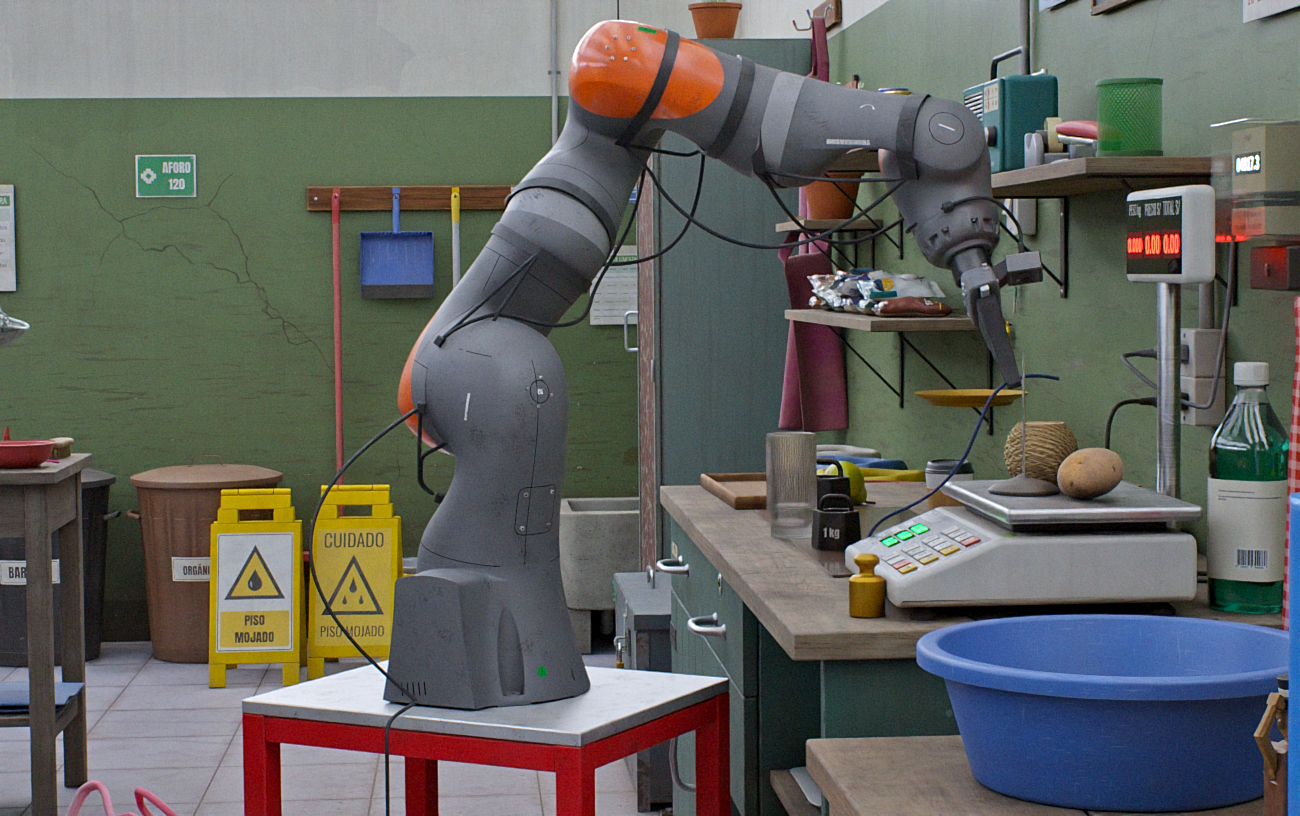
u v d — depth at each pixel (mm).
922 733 2425
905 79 4987
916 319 4076
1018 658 2183
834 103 2800
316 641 7098
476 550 2708
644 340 6709
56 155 7776
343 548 7168
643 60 2778
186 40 7789
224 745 6126
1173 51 3102
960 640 2139
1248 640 2130
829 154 2801
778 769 2955
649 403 6556
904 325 4071
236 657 6992
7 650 7385
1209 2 2950
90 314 7810
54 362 7810
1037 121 3413
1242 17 2826
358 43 7831
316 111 7832
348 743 2679
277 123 7824
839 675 2415
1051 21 3743
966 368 4417
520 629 2711
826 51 5839
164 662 7448
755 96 2808
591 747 2552
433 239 7882
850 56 5692
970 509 2693
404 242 7848
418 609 2683
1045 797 1951
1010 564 2443
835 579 2791
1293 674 1521
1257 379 2494
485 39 7861
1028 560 2444
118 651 7676
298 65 7820
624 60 2778
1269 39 2732
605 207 2801
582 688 2759
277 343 7861
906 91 4289
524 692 2694
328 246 7857
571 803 2539
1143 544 2453
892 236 5164
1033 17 3861
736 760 3044
